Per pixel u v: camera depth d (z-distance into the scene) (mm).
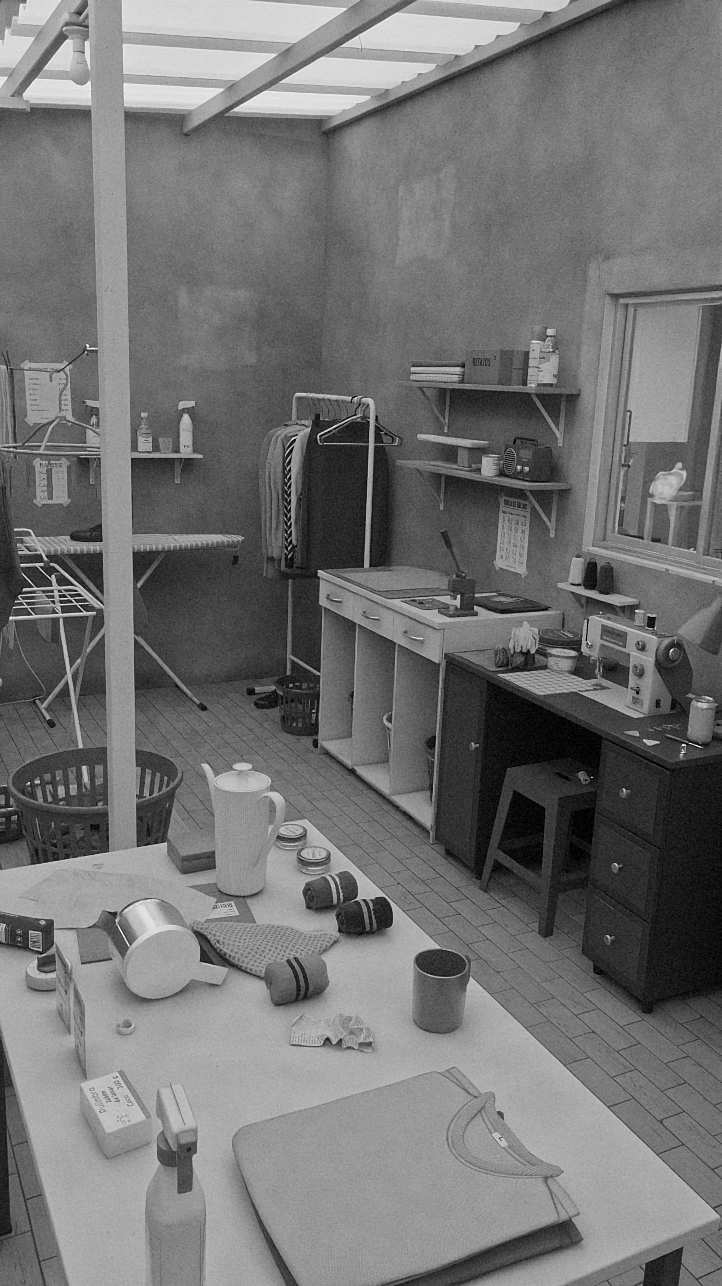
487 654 3675
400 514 5021
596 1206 1227
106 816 2410
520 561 4164
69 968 1618
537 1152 1308
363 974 1677
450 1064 1467
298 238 5463
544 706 3166
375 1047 1497
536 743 3600
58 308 5014
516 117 3978
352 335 5327
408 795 4201
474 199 4267
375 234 5033
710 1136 2455
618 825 2907
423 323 4698
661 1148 2409
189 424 5328
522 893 3572
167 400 5352
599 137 3575
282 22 3695
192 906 1847
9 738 4844
